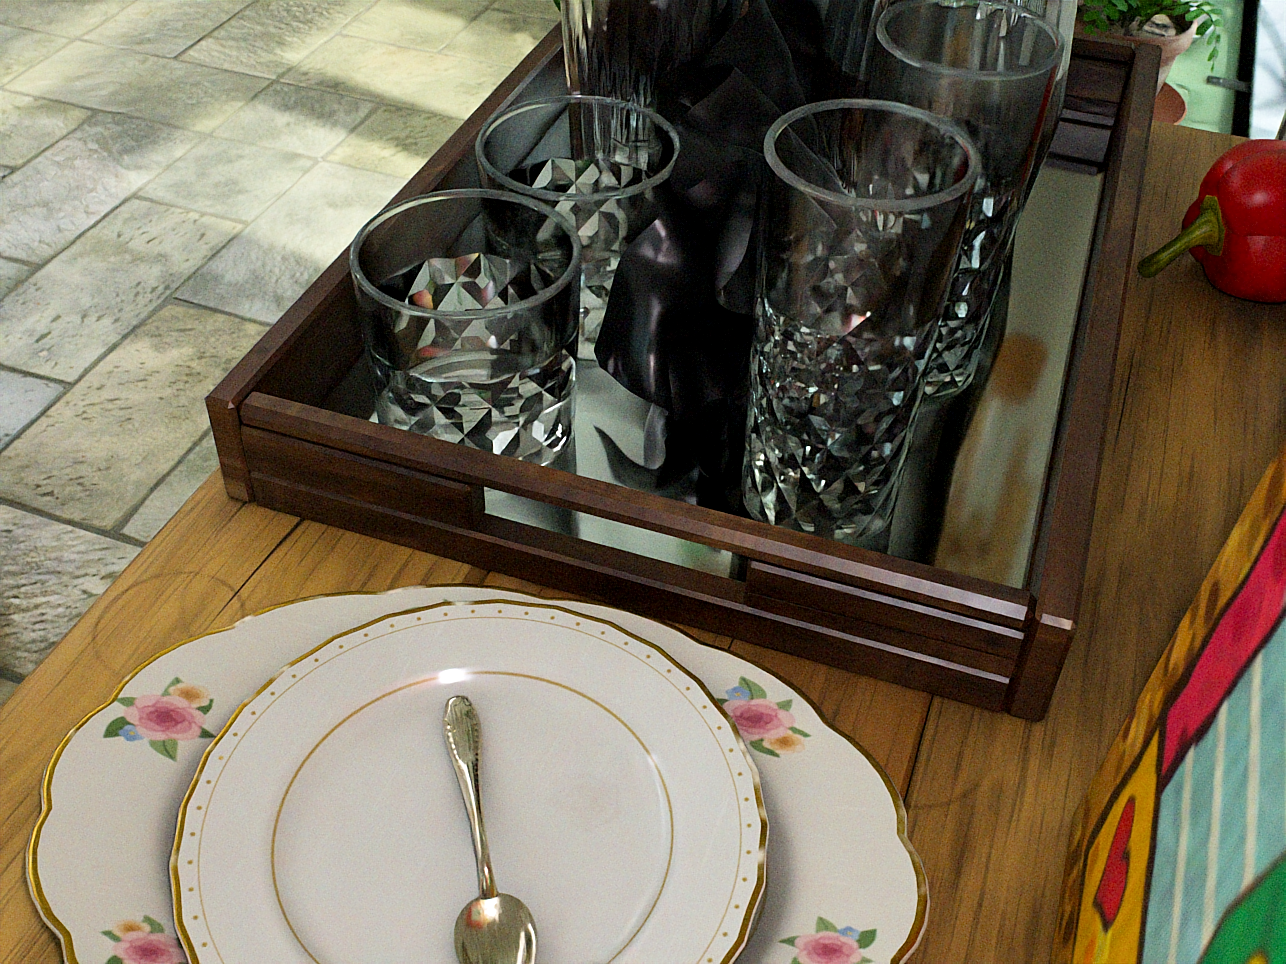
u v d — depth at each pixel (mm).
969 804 431
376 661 438
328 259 2223
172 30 2832
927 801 431
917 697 462
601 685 434
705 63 591
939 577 434
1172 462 554
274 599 487
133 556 1720
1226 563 333
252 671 438
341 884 387
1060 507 460
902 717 456
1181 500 538
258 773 405
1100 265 571
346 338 560
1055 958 383
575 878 390
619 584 479
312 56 2760
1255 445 564
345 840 397
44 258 2205
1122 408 579
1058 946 384
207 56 2748
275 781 404
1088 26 1282
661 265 526
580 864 393
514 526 491
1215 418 576
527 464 468
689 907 376
